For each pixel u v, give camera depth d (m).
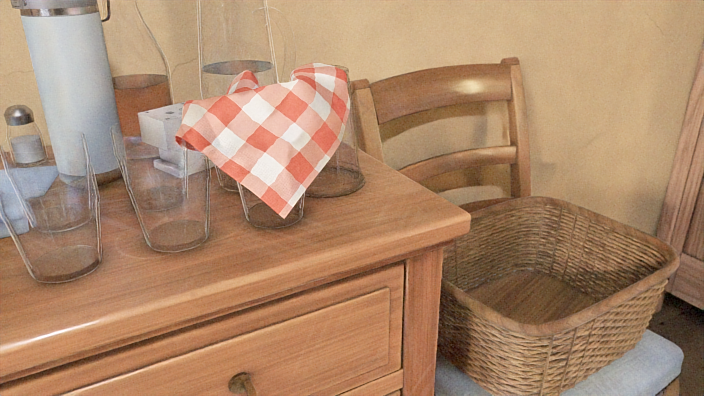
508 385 0.870
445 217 0.602
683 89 1.592
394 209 0.621
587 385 0.931
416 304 0.653
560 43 1.293
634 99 1.501
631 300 0.890
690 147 1.631
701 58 1.550
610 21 1.346
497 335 0.832
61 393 0.478
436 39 1.122
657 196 1.731
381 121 1.038
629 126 1.533
